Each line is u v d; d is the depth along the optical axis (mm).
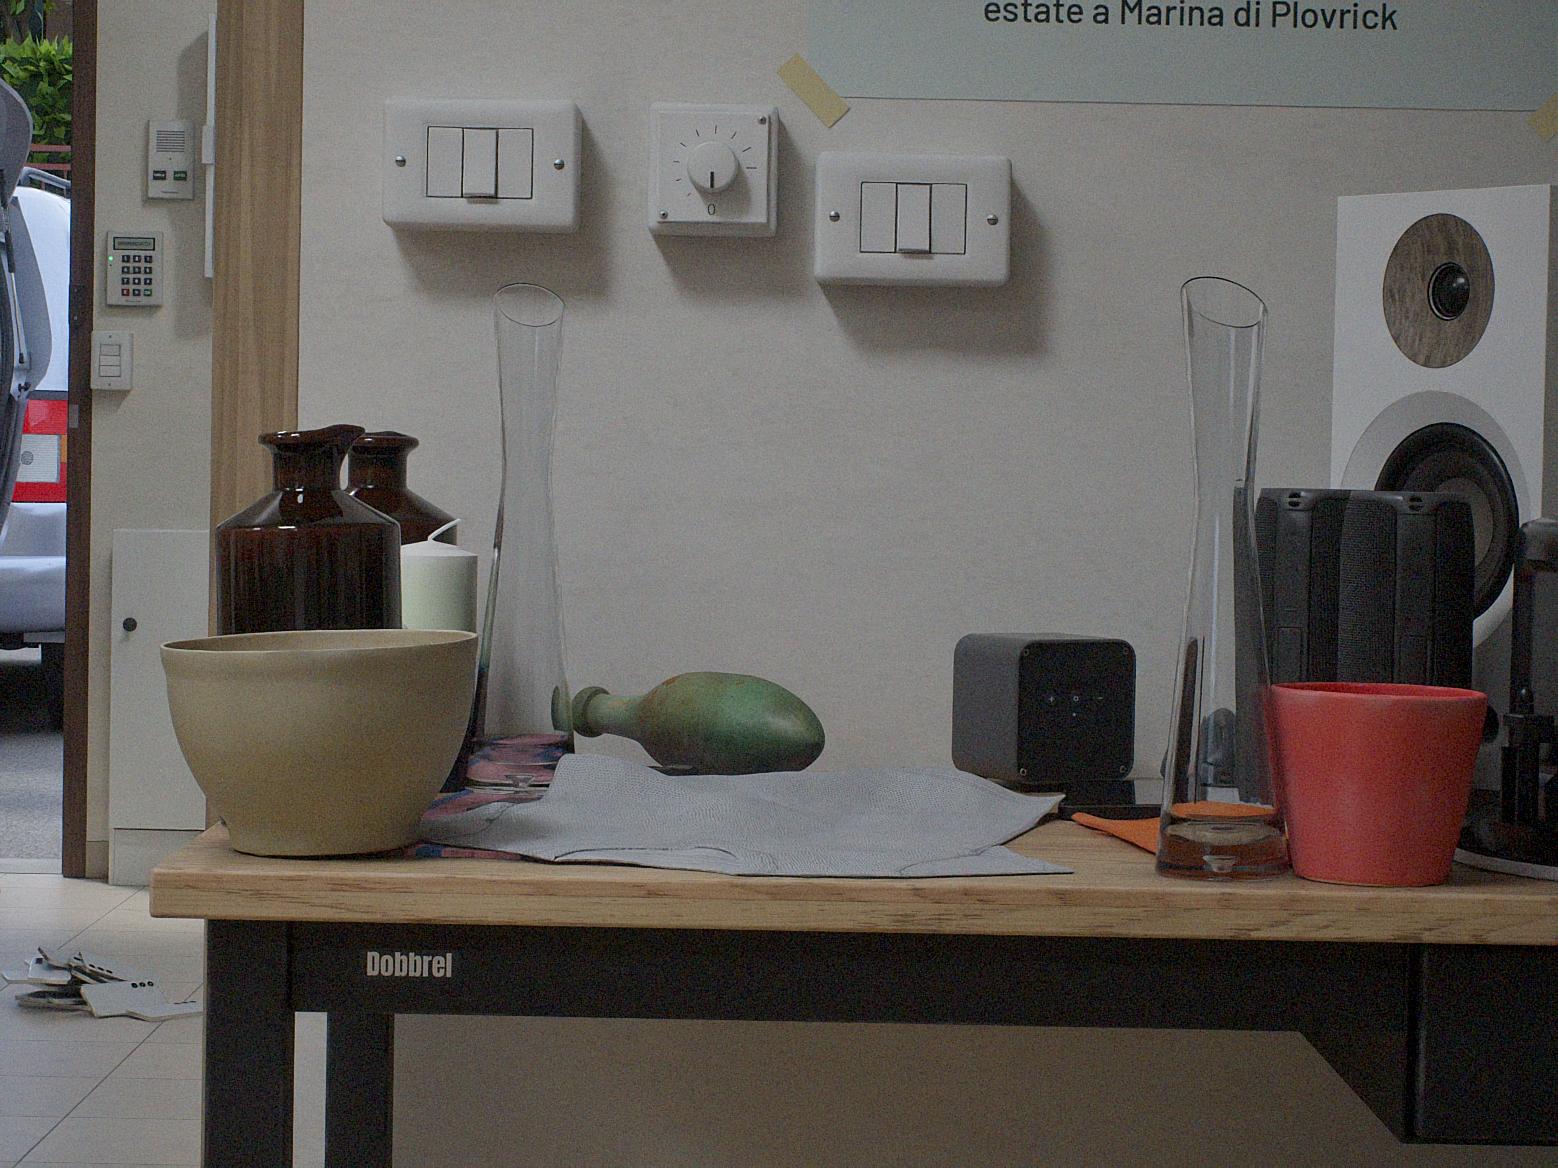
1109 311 2471
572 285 2470
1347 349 2269
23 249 11684
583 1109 2490
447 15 2463
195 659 1863
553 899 1838
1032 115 2466
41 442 11462
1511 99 2465
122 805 8007
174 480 8122
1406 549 2069
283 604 2007
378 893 1838
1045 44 2464
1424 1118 1859
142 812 8008
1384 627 2074
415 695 1867
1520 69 2464
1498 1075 1858
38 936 7198
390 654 1854
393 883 1837
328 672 1845
